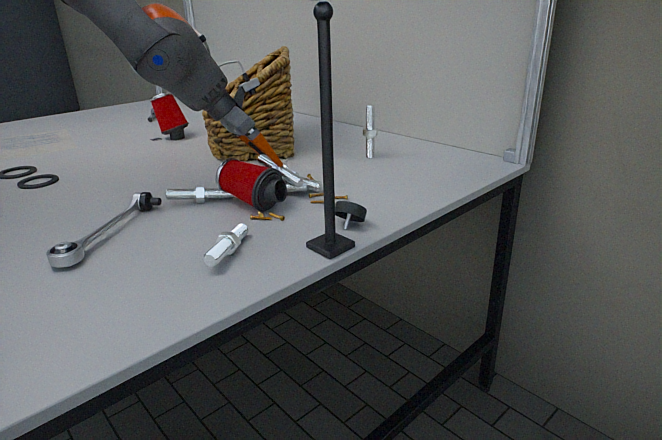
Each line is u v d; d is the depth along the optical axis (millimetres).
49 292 696
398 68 1380
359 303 1910
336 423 1370
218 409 1430
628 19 986
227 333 653
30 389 519
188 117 1755
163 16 852
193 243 826
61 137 1532
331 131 711
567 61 1099
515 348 1453
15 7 3763
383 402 1437
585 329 1263
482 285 1476
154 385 1527
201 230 873
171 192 968
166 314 638
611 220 1131
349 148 1331
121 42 812
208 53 920
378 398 1452
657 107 994
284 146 1235
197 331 604
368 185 1061
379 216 908
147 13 857
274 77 1164
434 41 1267
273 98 1184
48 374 539
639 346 1170
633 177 1068
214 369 1587
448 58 1252
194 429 1365
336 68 1564
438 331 1683
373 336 1720
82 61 3825
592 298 1223
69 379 531
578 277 1234
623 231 1118
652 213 1060
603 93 1063
